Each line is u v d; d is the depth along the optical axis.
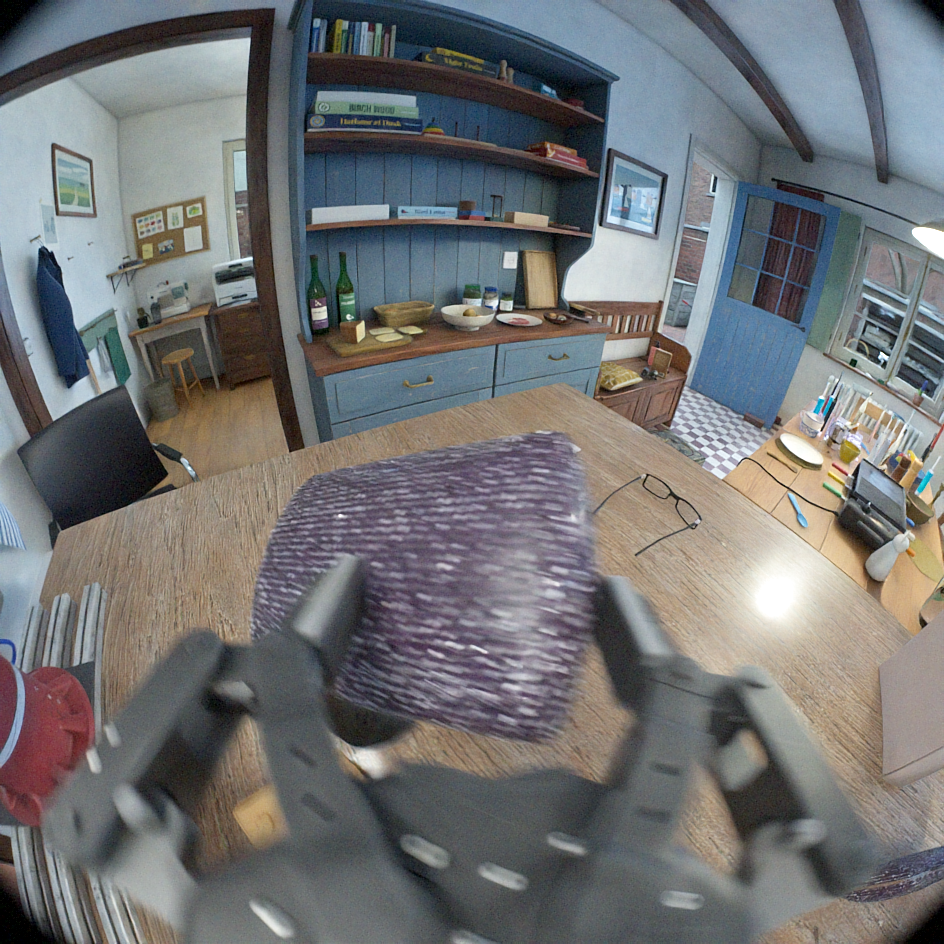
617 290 2.137
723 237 2.560
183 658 0.055
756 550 0.529
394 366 1.167
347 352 1.083
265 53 0.600
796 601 0.435
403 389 1.229
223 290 2.450
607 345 2.373
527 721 0.084
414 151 1.066
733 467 2.302
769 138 1.859
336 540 0.137
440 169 1.204
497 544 0.107
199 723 0.057
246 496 0.572
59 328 0.982
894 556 0.525
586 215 1.458
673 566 0.505
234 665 0.062
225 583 0.427
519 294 1.765
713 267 2.783
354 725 0.112
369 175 1.089
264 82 0.674
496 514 0.114
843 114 0.918
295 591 0.136
